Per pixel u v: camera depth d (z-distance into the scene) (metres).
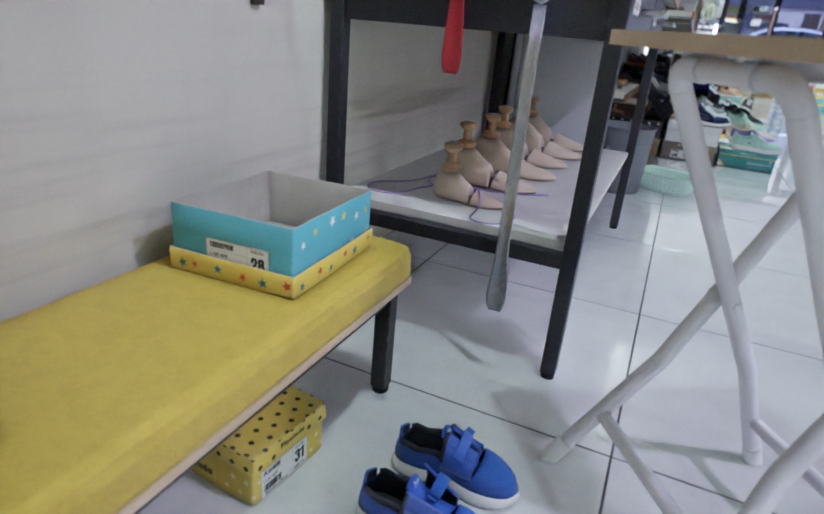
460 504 0.764
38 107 0.666
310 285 0.777
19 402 0.518
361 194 0.882
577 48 2.041
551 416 1.042
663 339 1.349
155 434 0.511
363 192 0.914
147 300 0.714
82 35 0.695
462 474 0.825
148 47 0.782
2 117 0.633
